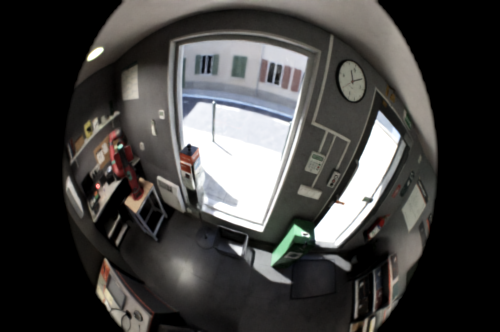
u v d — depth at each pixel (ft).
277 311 3.355
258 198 7.785
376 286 1.795
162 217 5.104
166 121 3.401
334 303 3.147
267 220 4.686
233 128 14.477
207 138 11.559
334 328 1.924
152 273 3.297
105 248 1.432
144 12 0.565
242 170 9.309
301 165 3.204
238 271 4.634
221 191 7.679
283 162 3.584
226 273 4.472
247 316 3.144
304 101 2.622
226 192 7.697
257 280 4.430
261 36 2.019
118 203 3.554
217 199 7.218
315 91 2.222
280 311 3.348
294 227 3.789
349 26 0.764
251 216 5.640
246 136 13.607
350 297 3.057
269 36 1.891
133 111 3.461
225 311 3.188
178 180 4.744
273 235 5.208
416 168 1.485
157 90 2.872
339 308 2.804
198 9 1.381
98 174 2.597
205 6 1.310
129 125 3.927
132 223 4.477
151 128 3.692
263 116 18.987
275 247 5.252
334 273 4.468
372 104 1.802
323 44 1.622
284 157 3.497
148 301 1.520
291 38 1.767
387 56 0.533
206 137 11.658
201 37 2.189
